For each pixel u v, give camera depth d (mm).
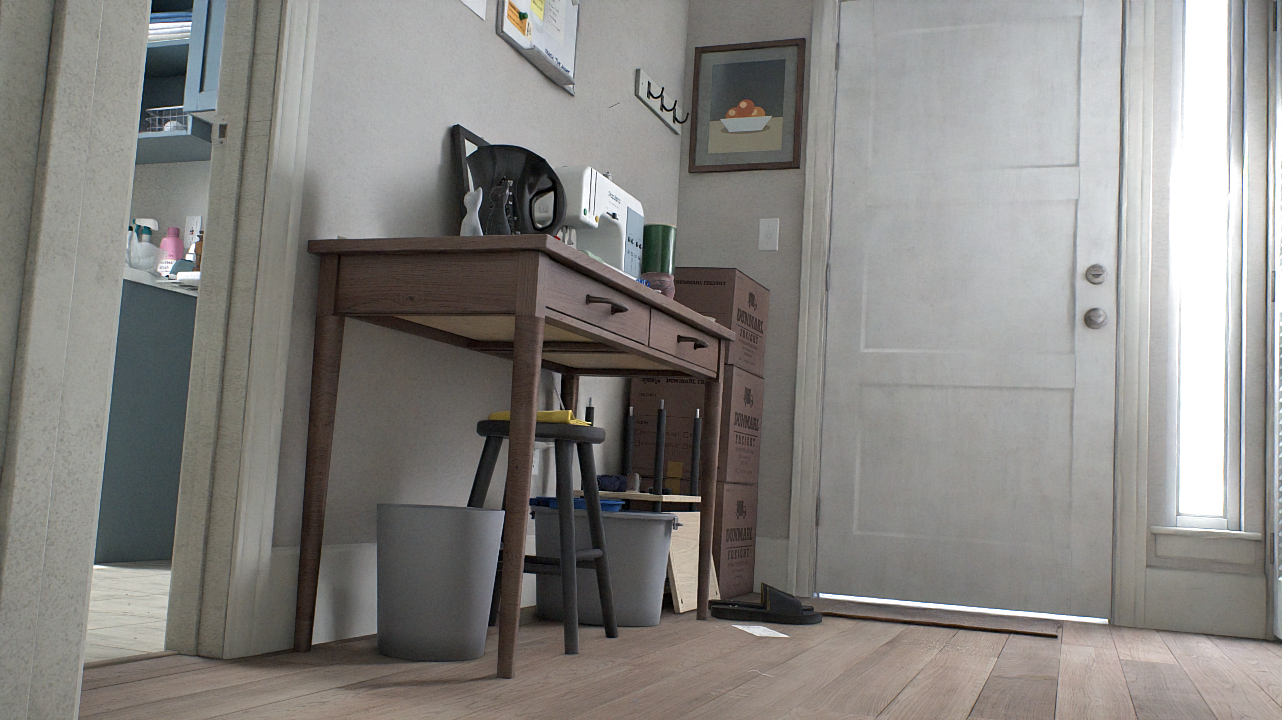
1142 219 3552
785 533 3855
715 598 3368
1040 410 3619
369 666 1967
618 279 2266
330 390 2121
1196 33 3669
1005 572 3595
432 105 2556
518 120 2947
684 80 4169
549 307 2040
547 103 3105
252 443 2005
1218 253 3575
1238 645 3102
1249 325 3429
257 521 2015
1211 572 3382
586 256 2117
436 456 2602
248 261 2028
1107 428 3536
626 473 3520
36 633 780
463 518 2072
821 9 4000
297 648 2077
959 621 3232
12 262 757
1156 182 3565
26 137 765
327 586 2208
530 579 3035
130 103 848
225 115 2082
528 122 3001
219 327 2020
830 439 3836
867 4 3958
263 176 2037
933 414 3734
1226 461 3495
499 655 1933
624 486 3388
